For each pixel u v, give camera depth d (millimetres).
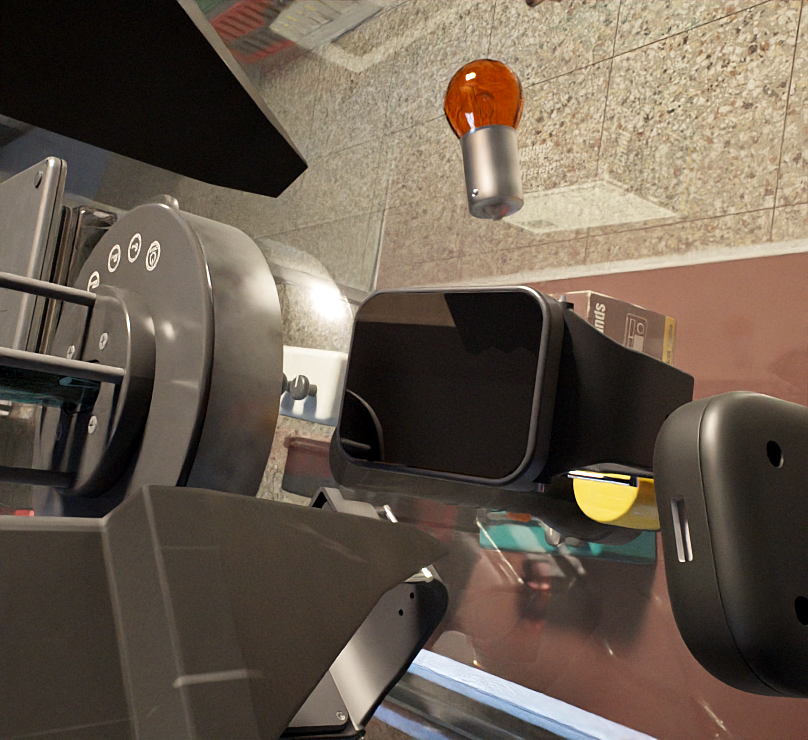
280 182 186
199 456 325
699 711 719
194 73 160
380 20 2124
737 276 763
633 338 762
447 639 934
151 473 340
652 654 756
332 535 102
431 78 1926
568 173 1567
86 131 166
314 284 1089
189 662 69
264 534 86
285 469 1007
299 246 2209
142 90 161
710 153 1359
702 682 721
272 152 178
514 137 263
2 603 68
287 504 95
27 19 147
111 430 348
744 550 120
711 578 121
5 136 4515
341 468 416
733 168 1325
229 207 2540
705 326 776
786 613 119
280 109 2419
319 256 2130
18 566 71
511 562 887
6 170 4390
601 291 867
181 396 333
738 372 745
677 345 792
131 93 161
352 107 2145
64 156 3763
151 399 352
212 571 75
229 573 77
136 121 166
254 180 183
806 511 128
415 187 1894
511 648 868
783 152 1272
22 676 67
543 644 840
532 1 267
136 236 392
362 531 112
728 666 121
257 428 337
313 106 2288
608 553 731
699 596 122
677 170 1397
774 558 121
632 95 1495
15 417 3586
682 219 1371
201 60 158
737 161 1322
